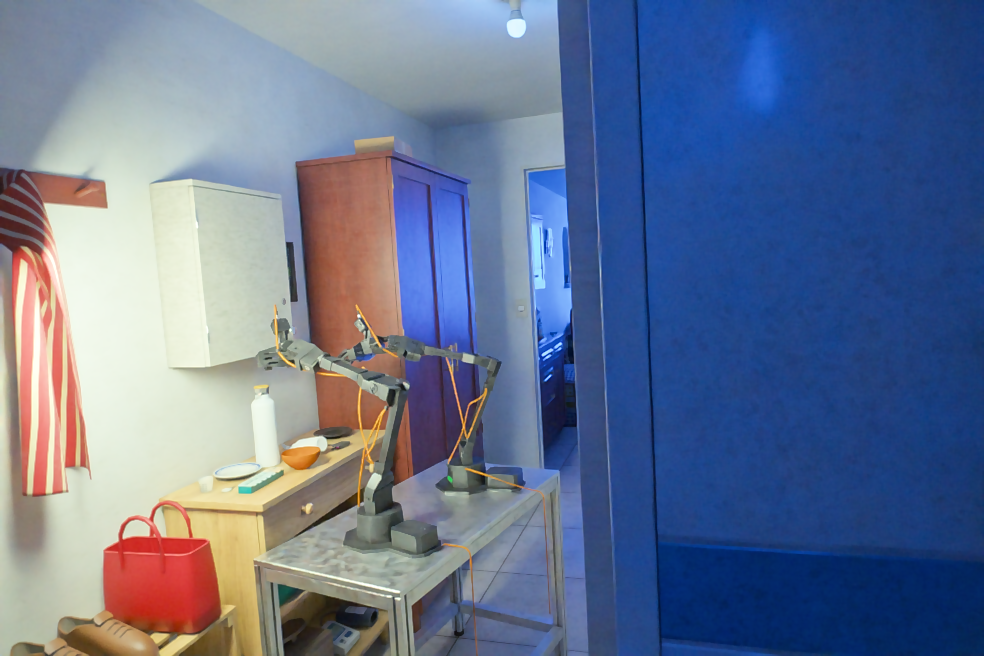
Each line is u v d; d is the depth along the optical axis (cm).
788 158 32.9
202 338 185.0
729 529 35.5
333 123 284.5
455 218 312.6
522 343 398.4
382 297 249.9
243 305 200.0
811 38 32.0
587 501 51.5
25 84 151.2
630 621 37.5
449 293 301.5
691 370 35.3
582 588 288.5
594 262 49.6
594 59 35.0
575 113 48.8
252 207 205.6
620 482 36.9
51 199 154.6
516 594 286.7
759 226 33.6
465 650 246.1
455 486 216.4
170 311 187.2
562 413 561.3
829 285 32.9
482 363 214.6
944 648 33.0
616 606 37.7
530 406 400.9
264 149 236.9
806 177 32.7
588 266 49.7
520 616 241.7
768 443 34.5
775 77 32.7
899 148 31.4
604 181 35.5
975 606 32.4
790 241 33.2
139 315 180.6
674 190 34.6
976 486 31.9
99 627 147.7
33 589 149.3
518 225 391.7
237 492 184.5
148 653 144.3
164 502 168.3
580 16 48.0
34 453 138.4
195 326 185.2
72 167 162.2
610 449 36.9
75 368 148.8
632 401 36.2
